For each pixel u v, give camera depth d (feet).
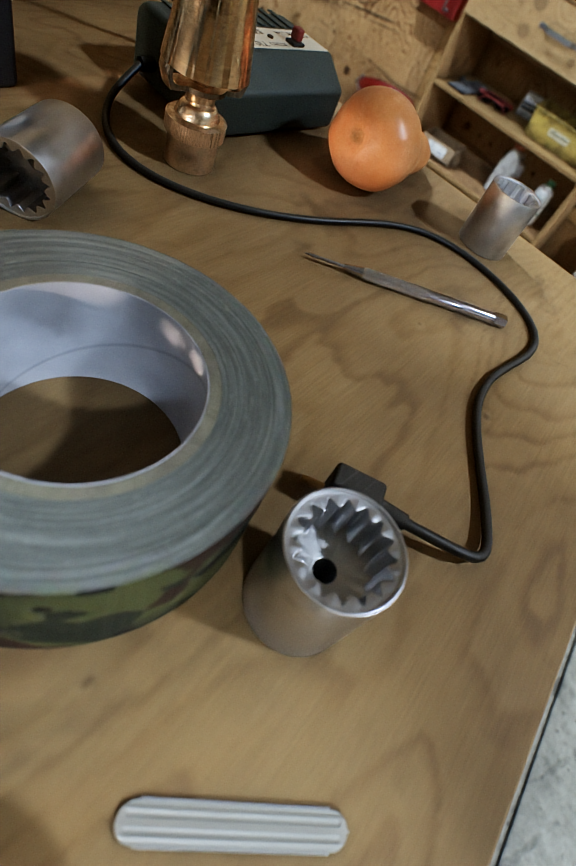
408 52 8.201
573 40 5.913
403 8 7.943
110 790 0.459
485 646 0.675
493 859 3.138
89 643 0.521
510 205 1.213
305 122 1.345
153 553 0.434
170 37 0.892
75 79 1.144
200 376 0.592
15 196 0.836
